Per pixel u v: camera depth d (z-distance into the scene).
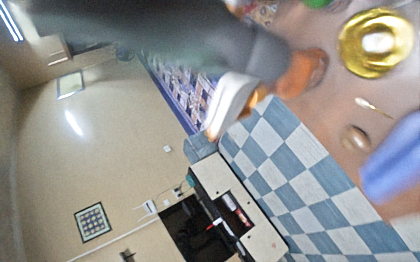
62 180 2.124
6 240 1.331
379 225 0.792
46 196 1.933
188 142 2.343
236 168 2.223
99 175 2.301
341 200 1.022
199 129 2.738
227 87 0.162
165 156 2.675
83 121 2.775
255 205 1.997
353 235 0.985
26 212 1.731
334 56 0.232
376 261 0.838
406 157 0.134
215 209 1.944
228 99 0.165
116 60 3.901
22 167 2.063
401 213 0.197
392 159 0.176
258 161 1.765
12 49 2.284
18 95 2.795
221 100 0.175
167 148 2.724
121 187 2.271
